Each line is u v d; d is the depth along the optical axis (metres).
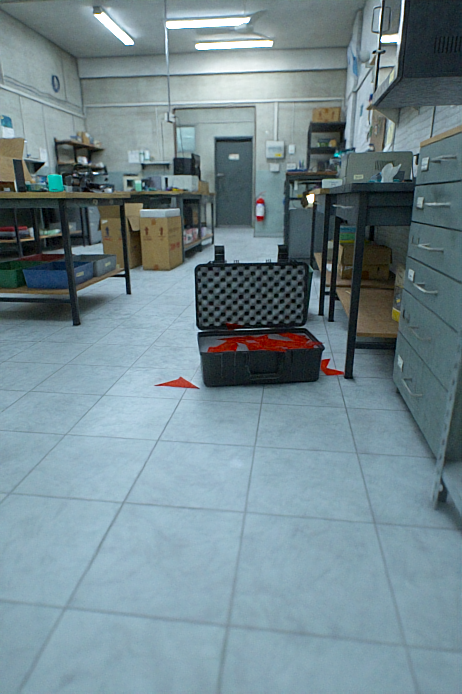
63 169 7.425
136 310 2.978
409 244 1.535
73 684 0.691
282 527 1.018
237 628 0.779
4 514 1.062
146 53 7.504
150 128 8.000
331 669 0.711
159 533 1.000
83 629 0.778
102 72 7.741
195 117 10.322
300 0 5.499
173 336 2.419
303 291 2.003
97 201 2.828
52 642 0.756
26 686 0.688
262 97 7.623
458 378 0.998
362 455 1.300
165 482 1.179
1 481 1.186
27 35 6.302
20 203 2.441
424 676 0.701
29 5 5.619
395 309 1.942
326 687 0.685
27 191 2.463
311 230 4.255
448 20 1.560
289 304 2.012
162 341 2.335
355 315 1.762
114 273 3.229
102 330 2.532
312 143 7.751
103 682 0.693
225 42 6.871
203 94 7.721
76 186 2.612
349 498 1.115
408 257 1.542
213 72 7.530
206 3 5.576
